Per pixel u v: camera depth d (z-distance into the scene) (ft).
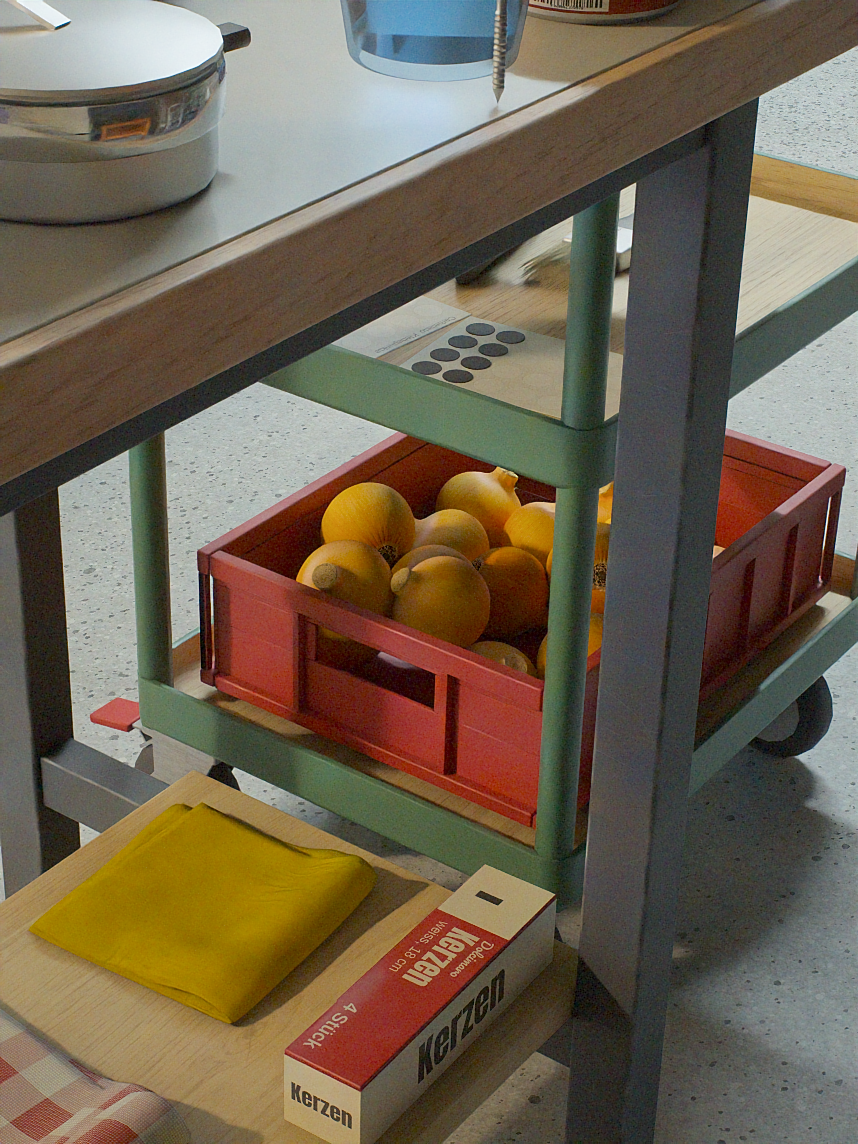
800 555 5.638
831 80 11.097
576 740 4.607
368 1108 3.800
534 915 4.148
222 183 2.372
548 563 5.496
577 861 4.769
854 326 8.561
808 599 5.712
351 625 4.988
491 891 4.204
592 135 2.680
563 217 3.049
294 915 4.278
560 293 4.993
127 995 4.166
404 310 4.887
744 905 5.550
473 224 2.527
